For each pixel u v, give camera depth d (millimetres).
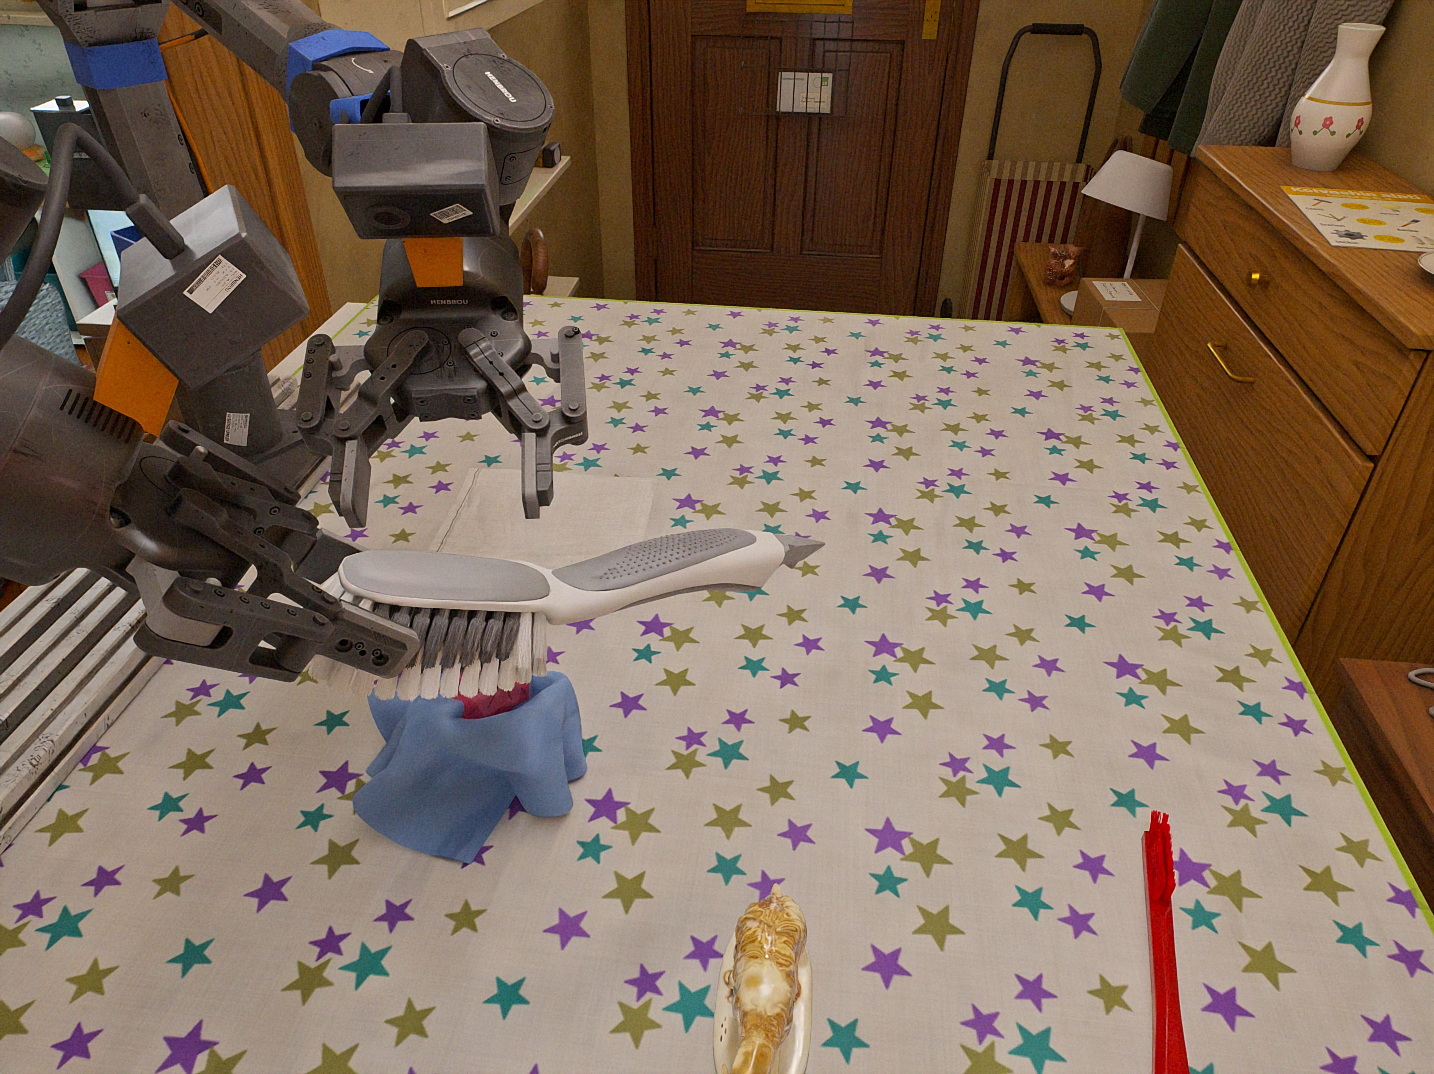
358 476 461
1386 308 1053
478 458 936
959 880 560
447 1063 474
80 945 523
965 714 667
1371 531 1145
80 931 530
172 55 1220
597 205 3270
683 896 550
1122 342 1166
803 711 668
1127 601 768
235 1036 484
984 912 544
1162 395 1729
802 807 602
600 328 1187
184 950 521
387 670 395
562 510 857
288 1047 480
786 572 794
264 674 348
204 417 832
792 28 2937
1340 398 1152
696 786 614
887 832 587
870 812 599
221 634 334
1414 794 827
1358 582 1186
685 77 3046
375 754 633
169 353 307
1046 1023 493
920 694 682
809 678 694
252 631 334
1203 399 1548
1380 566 1170
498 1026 489
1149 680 695
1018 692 684
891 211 3209
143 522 332
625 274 3424
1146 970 516
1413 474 1099
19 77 3264
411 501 875
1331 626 1227
